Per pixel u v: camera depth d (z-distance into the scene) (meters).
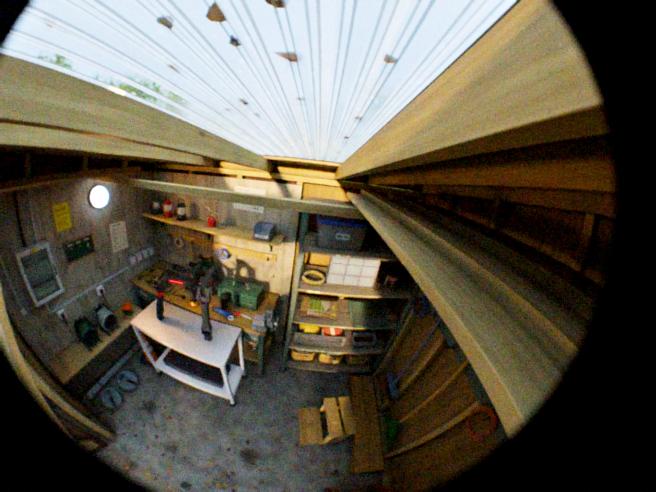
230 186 1.790
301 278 1.558
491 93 0.086
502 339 0.080
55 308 0.561
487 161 0.324
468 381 0.423
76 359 0.495
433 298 0.196
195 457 0.409
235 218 1.833
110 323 0.979
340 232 1.371
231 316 1.407
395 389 0.914
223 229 1.714
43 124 0.115
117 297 1.320
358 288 1.449
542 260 0.207
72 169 0.898
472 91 0.110
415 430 0.486
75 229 0.917
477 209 0.846
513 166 0.233
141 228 1.757
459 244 0.304
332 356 1.617
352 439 0.715
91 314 0.937
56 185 0.719
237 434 0.769
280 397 1.265
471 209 0.906
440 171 0.562
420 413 0.579
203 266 1.732
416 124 0.240
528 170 0.188
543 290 0.114
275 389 1.361
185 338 1.082
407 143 0.274
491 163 0.308
